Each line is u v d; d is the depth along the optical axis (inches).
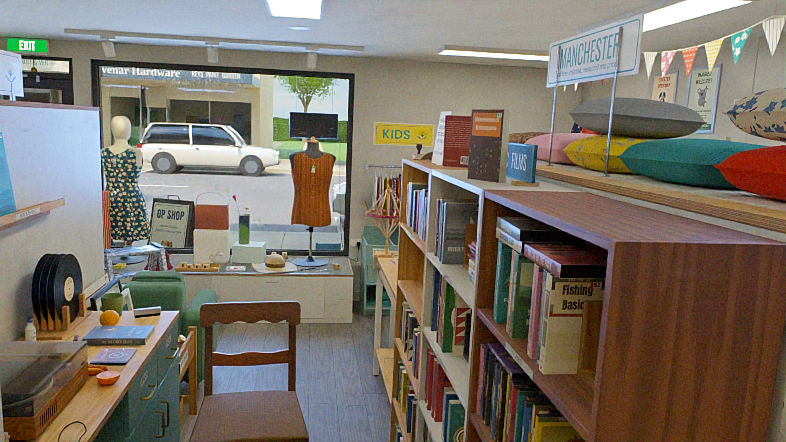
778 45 137.69
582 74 71.79
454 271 74.33
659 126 69.16
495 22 139.87
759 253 33.92
